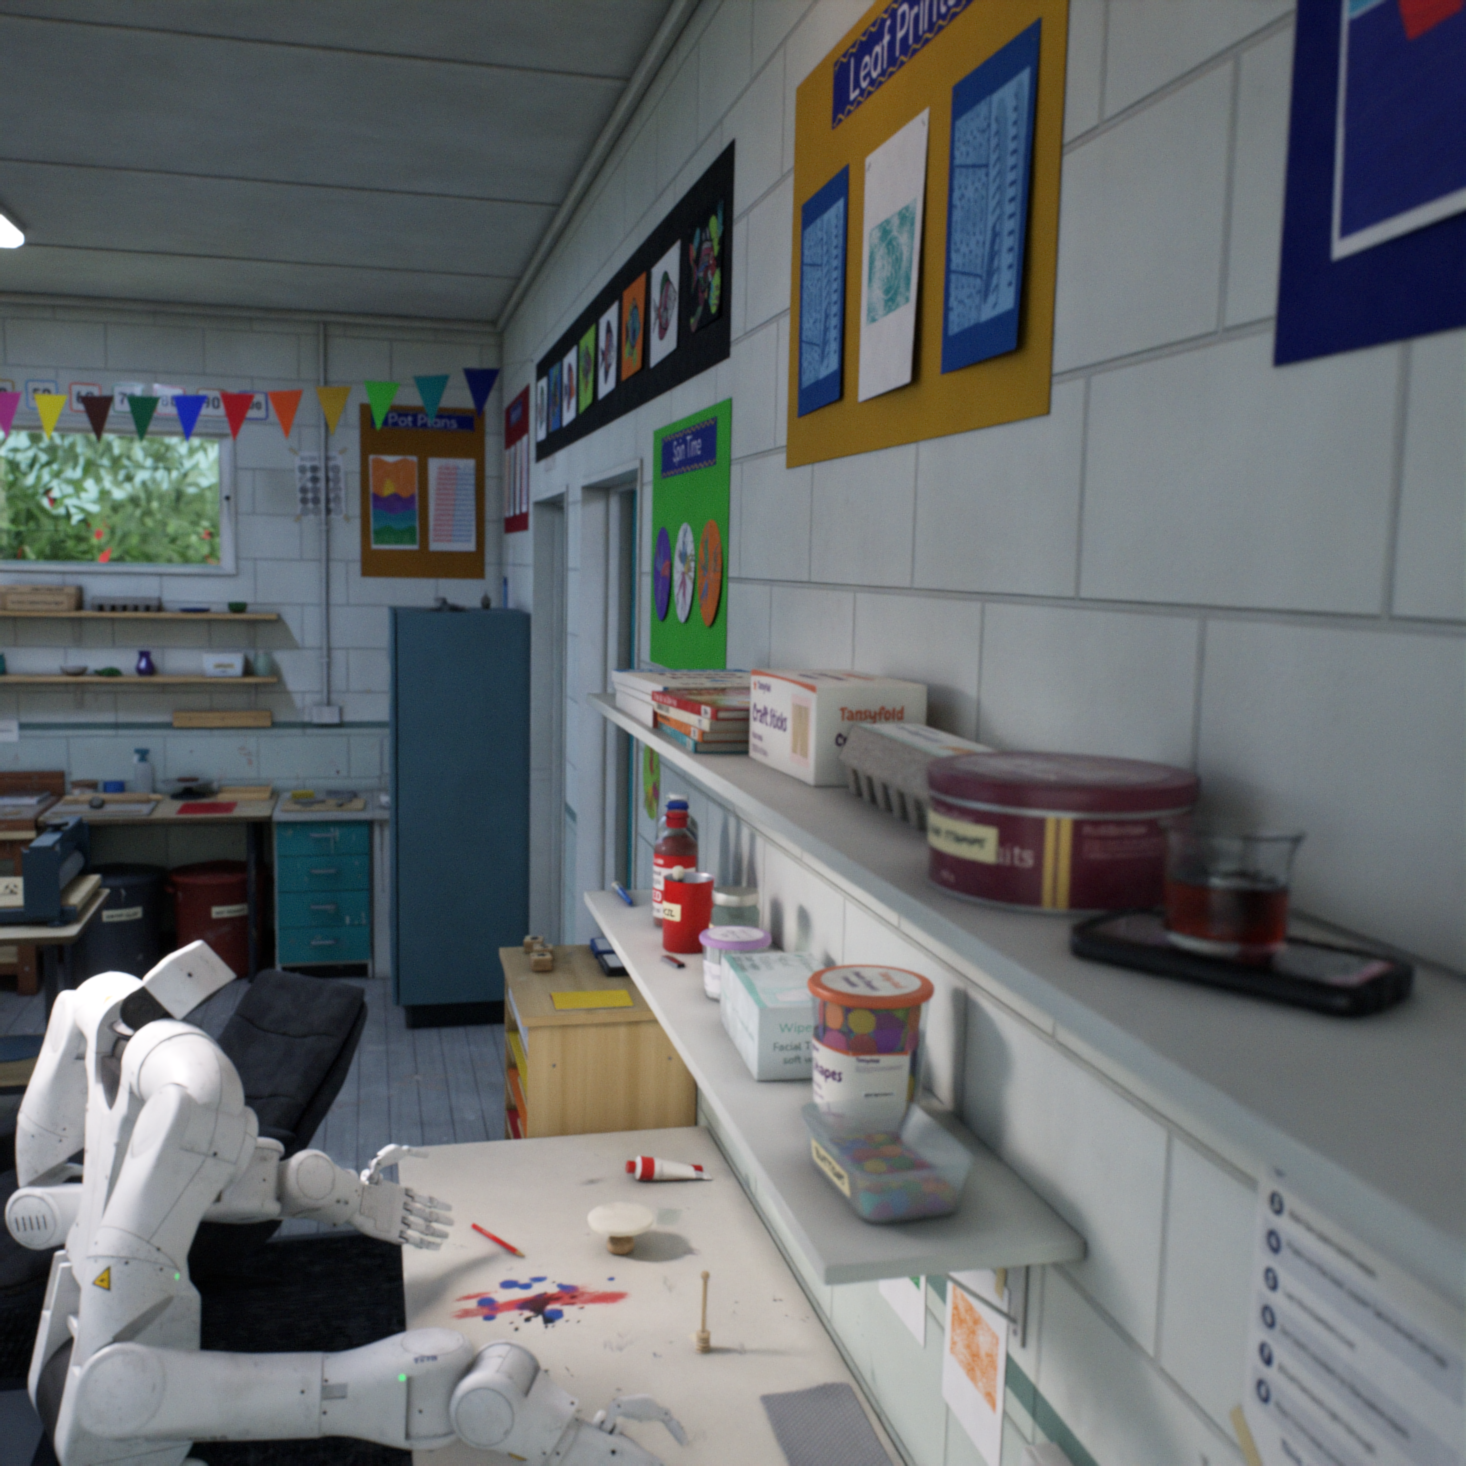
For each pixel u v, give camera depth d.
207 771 6.553
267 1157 1.922
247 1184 1.892
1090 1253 1.253
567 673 4.544
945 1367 1.569
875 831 1.253
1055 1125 1.316
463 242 4.949
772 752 1.629
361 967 6.307
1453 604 0.829
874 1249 1.232
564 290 4.554
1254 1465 1.018
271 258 5.291
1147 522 1.154
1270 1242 0.999
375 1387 1.463
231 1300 3.555
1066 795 0.950
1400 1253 0.527
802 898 2.083
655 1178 2.430
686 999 1.925
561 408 4.628
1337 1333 0.930
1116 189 1.198
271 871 6.674
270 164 4.013
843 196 1.875
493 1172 2.459
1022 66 1.362
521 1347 1.537
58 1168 2.003
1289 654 0.977
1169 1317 1.129
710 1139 2.621
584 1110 2.715
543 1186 2.409
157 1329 1.726
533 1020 2.662
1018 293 1.355
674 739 1.872
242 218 4.669
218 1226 3.337
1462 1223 0.515
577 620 4.318
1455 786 0.828
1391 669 0.879
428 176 4.101
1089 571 1.247
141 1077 1.651
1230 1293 1.049
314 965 6.257
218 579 6.466
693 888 2.136
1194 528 1.088
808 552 2.044
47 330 6.180
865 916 1.818
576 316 4.296
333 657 6.626
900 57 1.672
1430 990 0.806
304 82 3.309
